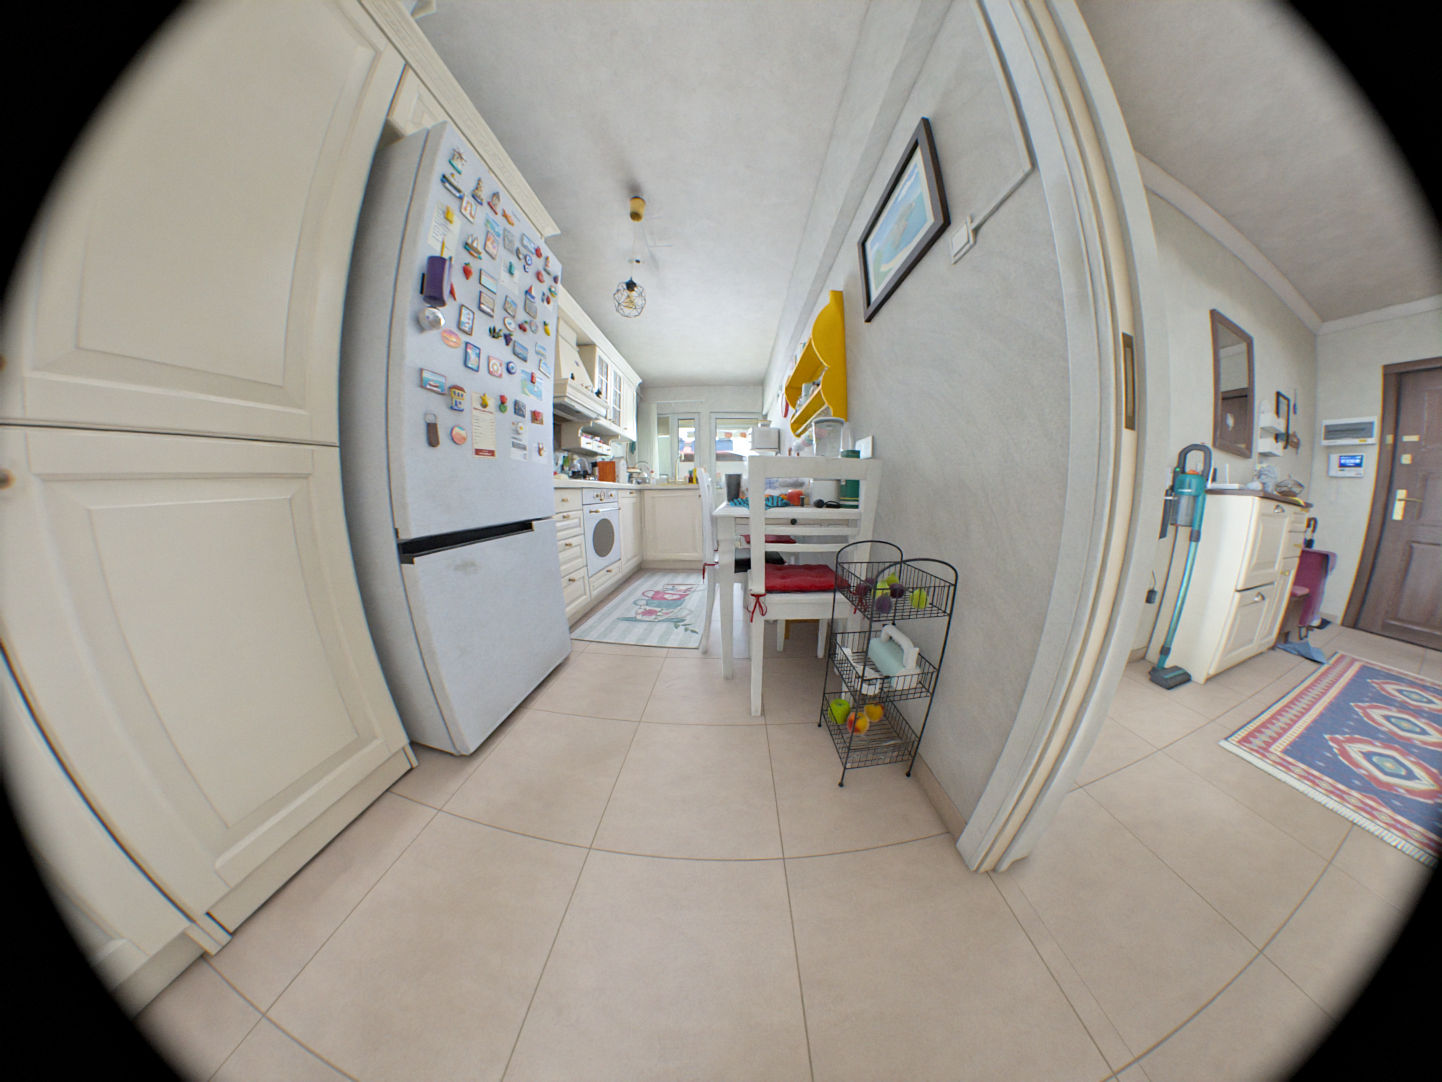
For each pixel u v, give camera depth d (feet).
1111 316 0.800
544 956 0.958
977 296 1.574
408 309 1.519
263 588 1.019
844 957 1.035
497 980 0.782
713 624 5.948
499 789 2.016
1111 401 0.867
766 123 2.731
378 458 1.698
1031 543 1.408
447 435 2.113
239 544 0.892
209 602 0.724
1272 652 2.224
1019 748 1.287
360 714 1.570
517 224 2.377
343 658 1.520
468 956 0.843
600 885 1.428
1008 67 0.712
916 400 2.533
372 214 1.315
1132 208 0.631
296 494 1.231
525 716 3.009
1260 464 2.527
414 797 1.697
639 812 2.040
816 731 3.031
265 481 1.033
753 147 3.126
